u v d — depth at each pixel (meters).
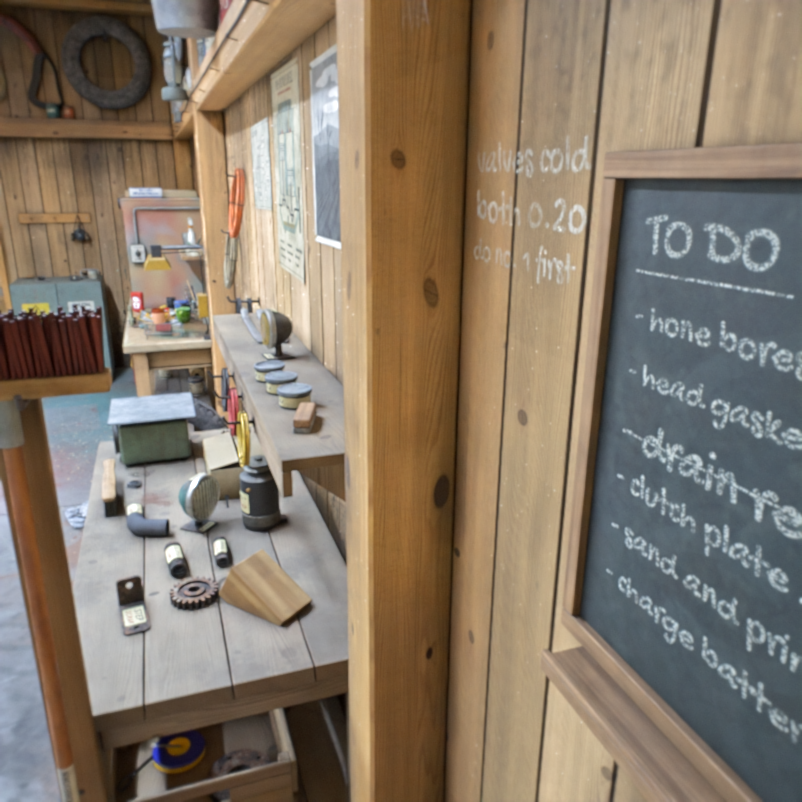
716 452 0.533
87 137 5.967
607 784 0.734
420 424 0.997
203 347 4.066
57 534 1.089
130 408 2.336
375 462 0.991
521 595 0.881
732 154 0.479
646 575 0.629
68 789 1.123
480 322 0.918
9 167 5.943
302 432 1.346
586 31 0.642
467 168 0.910
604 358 0.655
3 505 3.899
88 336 0.979
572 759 0.799
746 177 0.470
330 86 1.503
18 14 5.650
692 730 0.589
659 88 0.561
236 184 3.108
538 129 0.738
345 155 0.947
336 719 1.924
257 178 2.612
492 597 0.970
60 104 5.866
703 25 0.512
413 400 0.982
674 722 0.598
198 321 4.601
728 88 0.496
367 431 0.979
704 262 0.526
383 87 0.841
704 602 0.561
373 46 0.823
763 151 0.454
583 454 0.689
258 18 1.509
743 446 0.507
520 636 0.895
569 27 0.668
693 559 0.569
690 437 0.558
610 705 0.647
